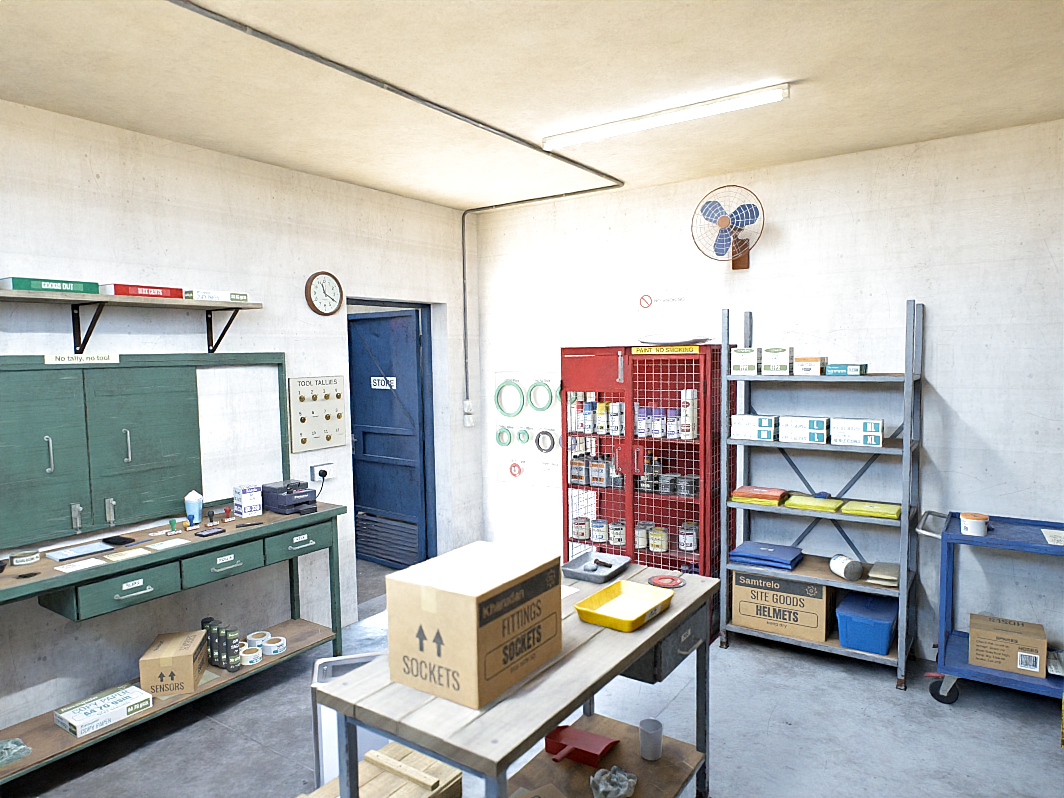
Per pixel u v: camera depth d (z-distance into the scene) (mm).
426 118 3176
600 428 4382
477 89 2836
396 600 1820
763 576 3894
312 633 3830
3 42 2346
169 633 3407
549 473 5154
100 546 3034
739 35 2387
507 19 2244
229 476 3744
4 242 2880
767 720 3231
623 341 4748
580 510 5043
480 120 3216
